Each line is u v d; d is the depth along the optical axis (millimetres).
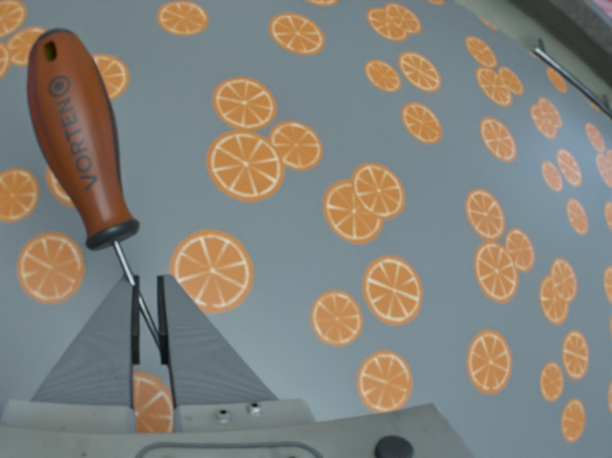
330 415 229
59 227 212
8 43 232
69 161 118
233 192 254
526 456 263
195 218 241
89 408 74
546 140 393
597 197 401
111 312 111
